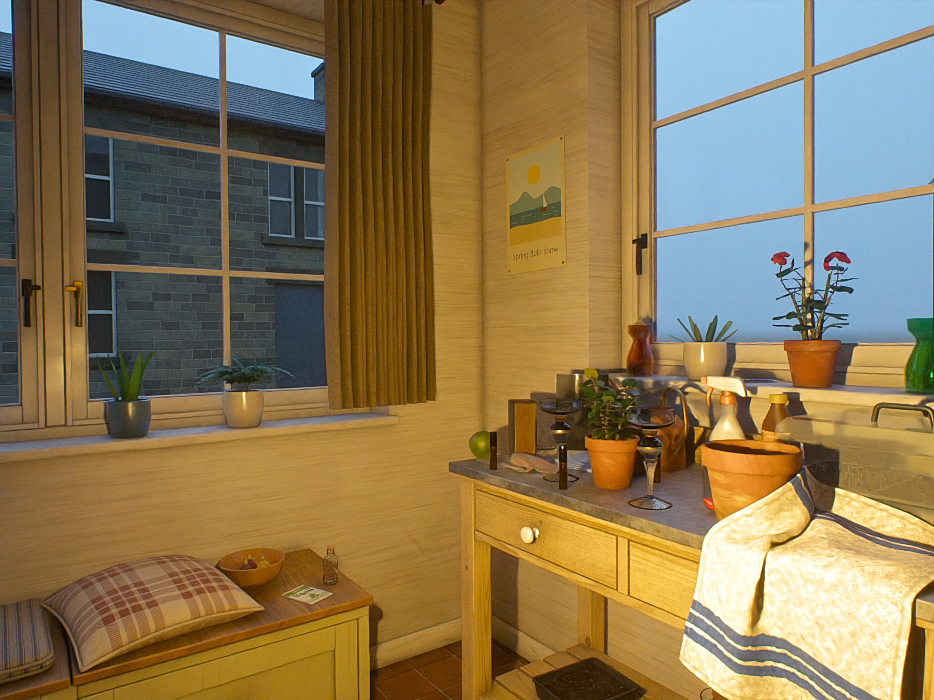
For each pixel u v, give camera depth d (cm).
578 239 194.9
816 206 152.4
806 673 87.4
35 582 157.2
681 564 105.2
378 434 212.1
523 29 214.5
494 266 230.2
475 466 153.6
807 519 96.0
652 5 189.7
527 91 213.4
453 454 229.8
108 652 125.6
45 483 158.2
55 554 159.6
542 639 212.0
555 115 202.3
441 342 226.3
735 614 91.5
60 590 147.4
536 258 210.8
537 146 209.4
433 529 225.2
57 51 171.0
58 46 171.3
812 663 85.9
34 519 157.0
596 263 193.5
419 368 210.2
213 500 181.6
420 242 208.2
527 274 215.1
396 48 203.1
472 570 154.7
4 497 153.4
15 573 154.8
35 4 167.6
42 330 169.4
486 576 156.8
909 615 75.1
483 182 234.9
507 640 224.9
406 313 208.3
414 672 208.5
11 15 166.8
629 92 195.7
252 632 141.9
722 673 93.0
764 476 94.9
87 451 161.0
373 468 211.2
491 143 230.4
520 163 216.8
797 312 142.6
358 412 223.6
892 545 88.1
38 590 157.6
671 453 144.6
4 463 153.3
